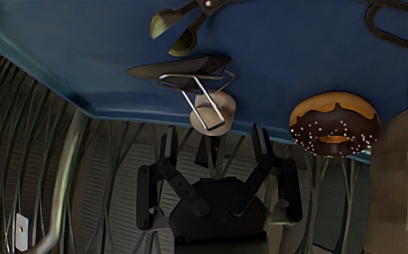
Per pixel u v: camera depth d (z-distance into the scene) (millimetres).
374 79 97
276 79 143
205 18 86
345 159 1959
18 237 463
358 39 72
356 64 92
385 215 128
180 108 240
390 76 84
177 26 103
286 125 227
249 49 116
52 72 158
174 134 178
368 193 1582
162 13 75
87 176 2909
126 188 2873
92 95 223
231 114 191
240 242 104
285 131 243
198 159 2150
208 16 86
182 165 2940
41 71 144
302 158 2370
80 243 2709
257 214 134
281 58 116
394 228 111
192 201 133
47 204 2322
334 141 174
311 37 88
